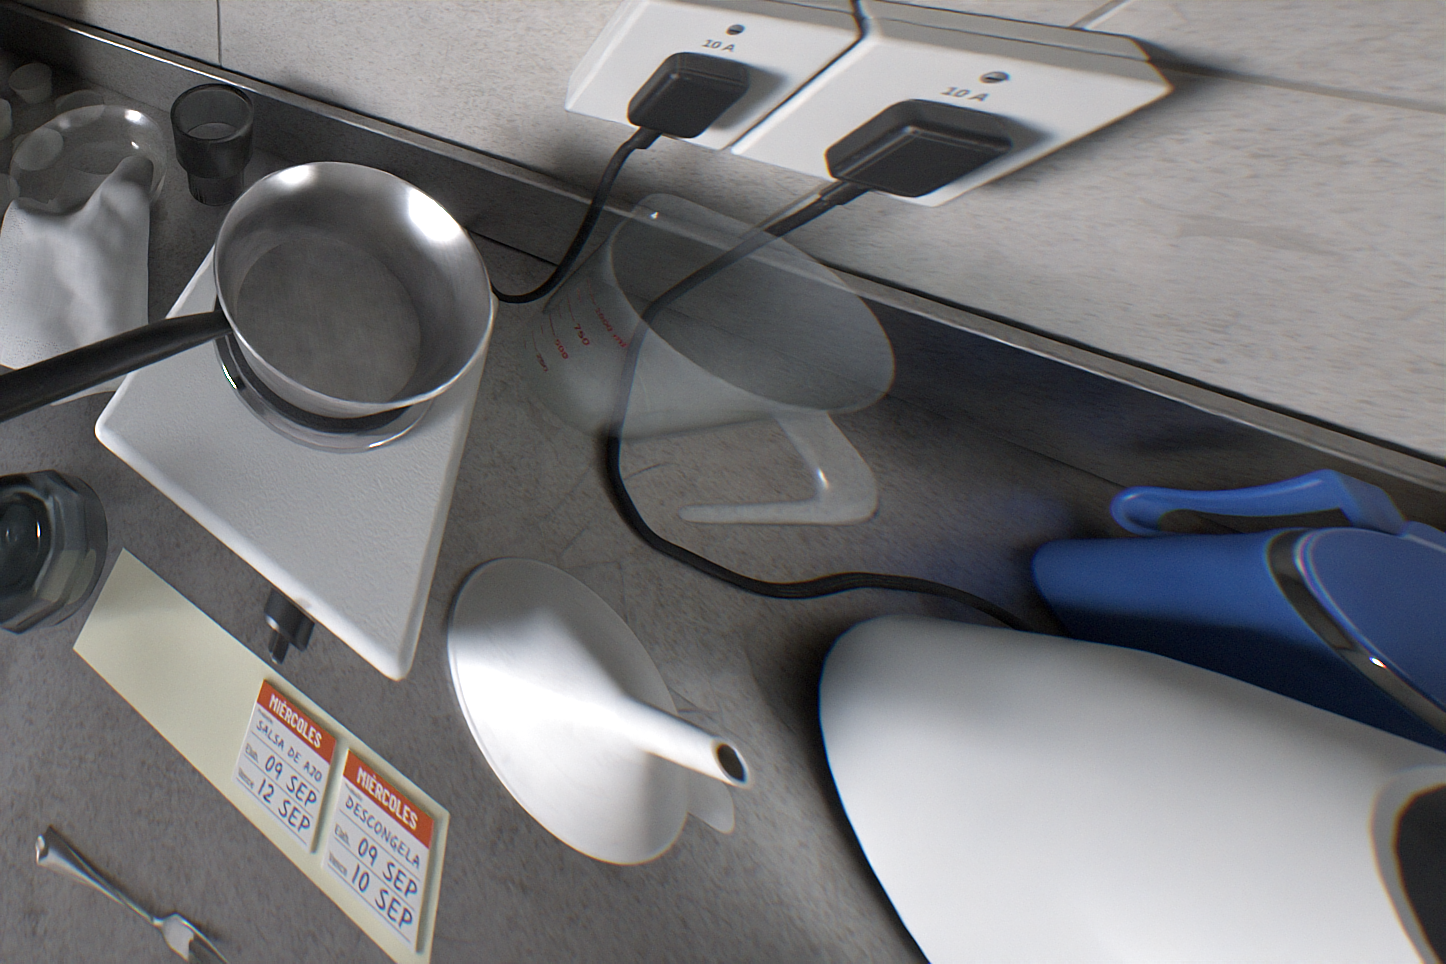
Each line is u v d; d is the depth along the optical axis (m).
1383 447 0.238
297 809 0.247
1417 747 0.152
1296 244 0.211
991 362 0.289
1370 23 0.170
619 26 0.269
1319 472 0.232
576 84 0.305
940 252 0.284
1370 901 0.133
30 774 0.265
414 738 0.260
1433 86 0.172
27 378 0.226
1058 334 0.279
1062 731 0.182
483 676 0.258
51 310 0.416
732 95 0.237
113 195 0.433
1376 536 0.206
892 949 0.208
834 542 0.293
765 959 0.210
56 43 0.646
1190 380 0.261
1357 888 0.135
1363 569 0.200
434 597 0.295
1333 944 0.134
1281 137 0.195
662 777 0.213
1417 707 0.182
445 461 0.289
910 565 0.284
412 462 0.290
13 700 0.284
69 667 0.291
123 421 0.321
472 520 0.317
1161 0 0.190
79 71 0.663
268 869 0.237
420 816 0.242
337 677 0.277
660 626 0.278
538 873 0.229
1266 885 0.143
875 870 0.212
